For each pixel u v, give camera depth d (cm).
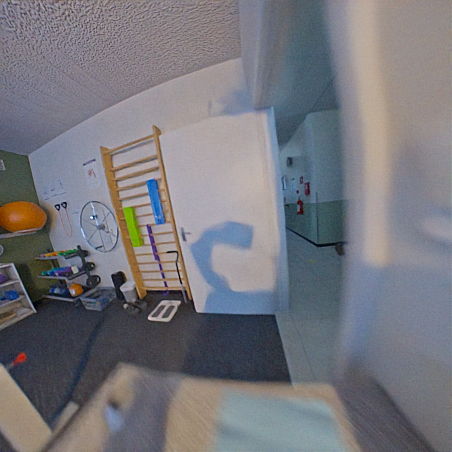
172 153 115.2
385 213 15.2
